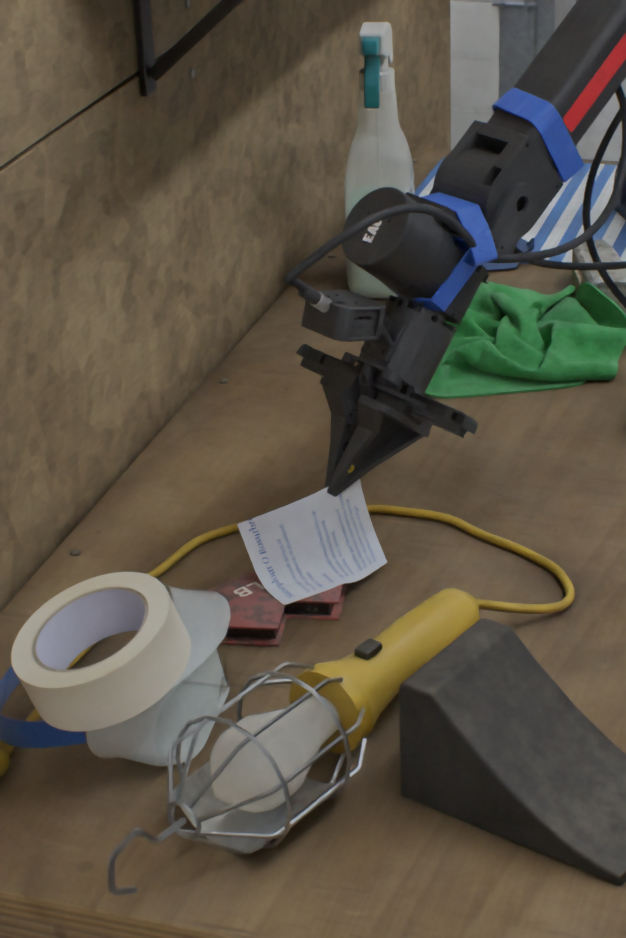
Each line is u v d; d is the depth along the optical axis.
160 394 1.731
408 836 1.196
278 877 1.165
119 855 1.189
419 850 1.183
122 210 1.603
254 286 1.941
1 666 1.386
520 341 1.810
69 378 1.541
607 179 2.287
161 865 1.179
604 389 1.768
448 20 2.563
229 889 1.157
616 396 1.754
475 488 1.604
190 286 1.772
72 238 1.516
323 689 1.234
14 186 1.410
